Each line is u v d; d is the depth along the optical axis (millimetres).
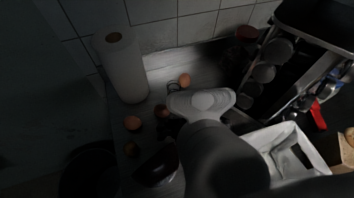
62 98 615
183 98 197
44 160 987
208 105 200
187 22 527
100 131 933
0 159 805
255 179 115
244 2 536
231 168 111
